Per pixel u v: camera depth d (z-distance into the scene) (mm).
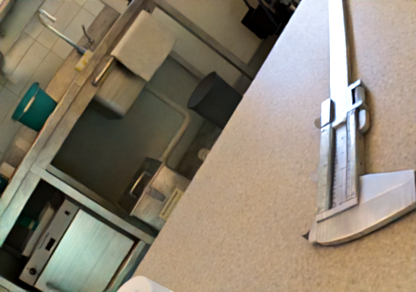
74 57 2256
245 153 298
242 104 355
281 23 2415
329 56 275
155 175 1906
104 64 1763
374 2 262
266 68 356
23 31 2167
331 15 296
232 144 325
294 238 201
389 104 195
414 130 171
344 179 187
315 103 257
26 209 2217
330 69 265
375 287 142
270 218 228
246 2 2481
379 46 230
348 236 164
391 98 196
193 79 2523
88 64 1721
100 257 1831
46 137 1675
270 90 324
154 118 2452
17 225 2200
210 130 2355
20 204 1663
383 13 245
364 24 258
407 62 199
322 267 173
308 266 181
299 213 209
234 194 277
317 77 273
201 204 309
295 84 295
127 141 2403
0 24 2115
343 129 209
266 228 225
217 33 2563
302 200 213
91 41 2234
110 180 2378
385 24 236
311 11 345
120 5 2348
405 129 176
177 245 302
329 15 311
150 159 2104
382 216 154
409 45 205
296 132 257
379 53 226
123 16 1761
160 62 1771
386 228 155
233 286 218
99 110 2070
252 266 215
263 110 314
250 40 2643
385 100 200
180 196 1951
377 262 149
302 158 236
